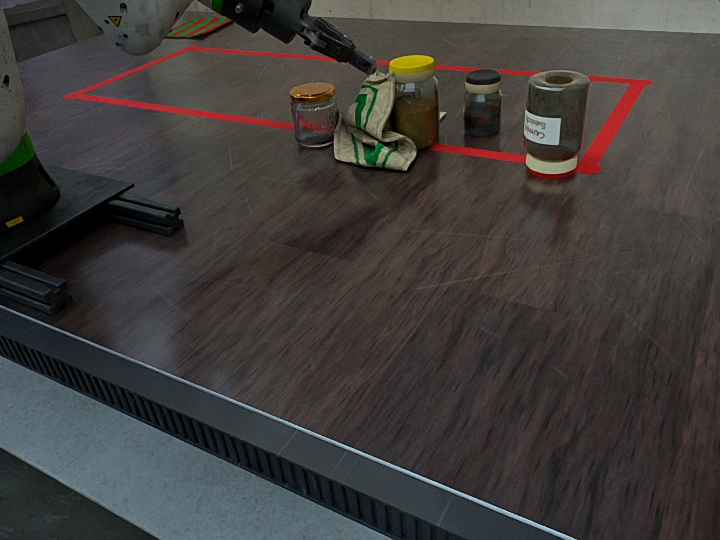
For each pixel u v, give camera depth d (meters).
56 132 1.194
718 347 0.569
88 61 1.617
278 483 0.540
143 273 0.755
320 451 0.514
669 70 1.185
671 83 1.128
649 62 1.233
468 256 0.725
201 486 1.078
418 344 0.607
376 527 0.497
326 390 0.566
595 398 0.531
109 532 1.296
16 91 0.618
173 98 1.304
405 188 0.880
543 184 0.854
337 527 0.990
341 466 0.499
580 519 0.441
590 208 0.791
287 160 0.994
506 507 0.453
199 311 0.682
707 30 1.447
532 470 0.477
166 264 0.768
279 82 1.332
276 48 1.564
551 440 0.499
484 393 0.547
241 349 0.624
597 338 0.592
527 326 0.615
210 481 1.085
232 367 0.603
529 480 0.470
